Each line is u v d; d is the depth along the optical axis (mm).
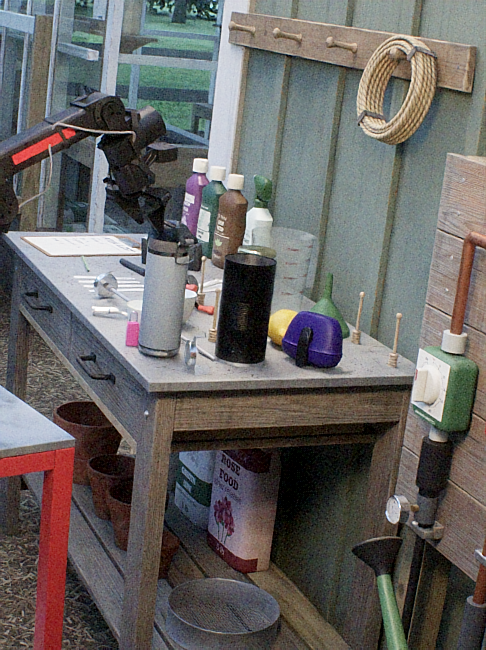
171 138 5627
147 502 2262
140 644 2347
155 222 2186
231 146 3339
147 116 2109
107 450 3282
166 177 5135
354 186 2751
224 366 2297
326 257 2880
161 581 2823
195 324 2562
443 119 2409
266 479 2855
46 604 2050
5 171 1978
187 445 2362
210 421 2264
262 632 2537
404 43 2365
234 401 2272
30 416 2065
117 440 3299
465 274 2016
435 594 2289
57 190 5424
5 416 2050
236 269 2263
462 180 2086
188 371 2242
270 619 2678
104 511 3099
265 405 2301
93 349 2585
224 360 2312
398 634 1790
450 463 2127
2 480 3418
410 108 2313
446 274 2138
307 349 2329
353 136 2753
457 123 2363
